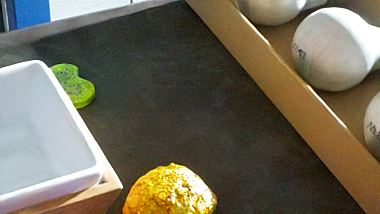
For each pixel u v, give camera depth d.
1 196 0.403
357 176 0.469
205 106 0.545
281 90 0.533
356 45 0.518
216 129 0.526
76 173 0.419
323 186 0.488
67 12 1.859
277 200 0.477
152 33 0.612
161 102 0.546
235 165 0.500
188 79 0.568
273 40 0.604
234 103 0.548
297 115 0.521
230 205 0.473
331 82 0.528
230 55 0.593
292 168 0.500
